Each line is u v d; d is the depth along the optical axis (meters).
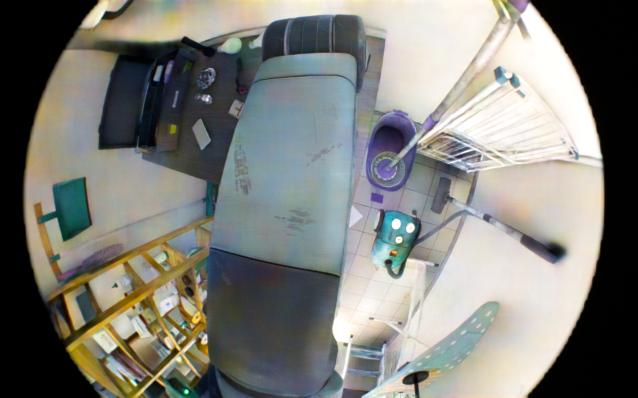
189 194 1.103
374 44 0.347
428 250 1.253
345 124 0.072
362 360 1.416
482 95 0.320
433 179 1.149
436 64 0.367
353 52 0.089
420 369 0.515
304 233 0.063
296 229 0.064
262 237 0.065
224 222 0.068
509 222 0.590
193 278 0.828
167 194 0.905
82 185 0.301
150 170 0.739
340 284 0.065
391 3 0.201
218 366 0.053
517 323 0.272
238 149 0.074
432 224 1.210
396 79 0.581
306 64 0.080
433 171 1.138
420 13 0.196
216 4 0.232
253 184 0.069
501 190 0.706
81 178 0.290
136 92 0.427
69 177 0.224
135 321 0.530
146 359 0.558
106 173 0.453
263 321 0.058
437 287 1.169
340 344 1.618
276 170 0.069
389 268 1.074
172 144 0.538
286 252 0.062
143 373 0.299
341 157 0.068
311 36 0.087
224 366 0.052
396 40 0.337
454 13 0.141
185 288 0.845
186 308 0.920
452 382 0.414
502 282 0.510
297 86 0.077
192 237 1.207
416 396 0.385
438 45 0.277
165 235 0.906
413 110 0.863
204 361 1.014
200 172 0.554
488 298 0.567
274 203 0.067
